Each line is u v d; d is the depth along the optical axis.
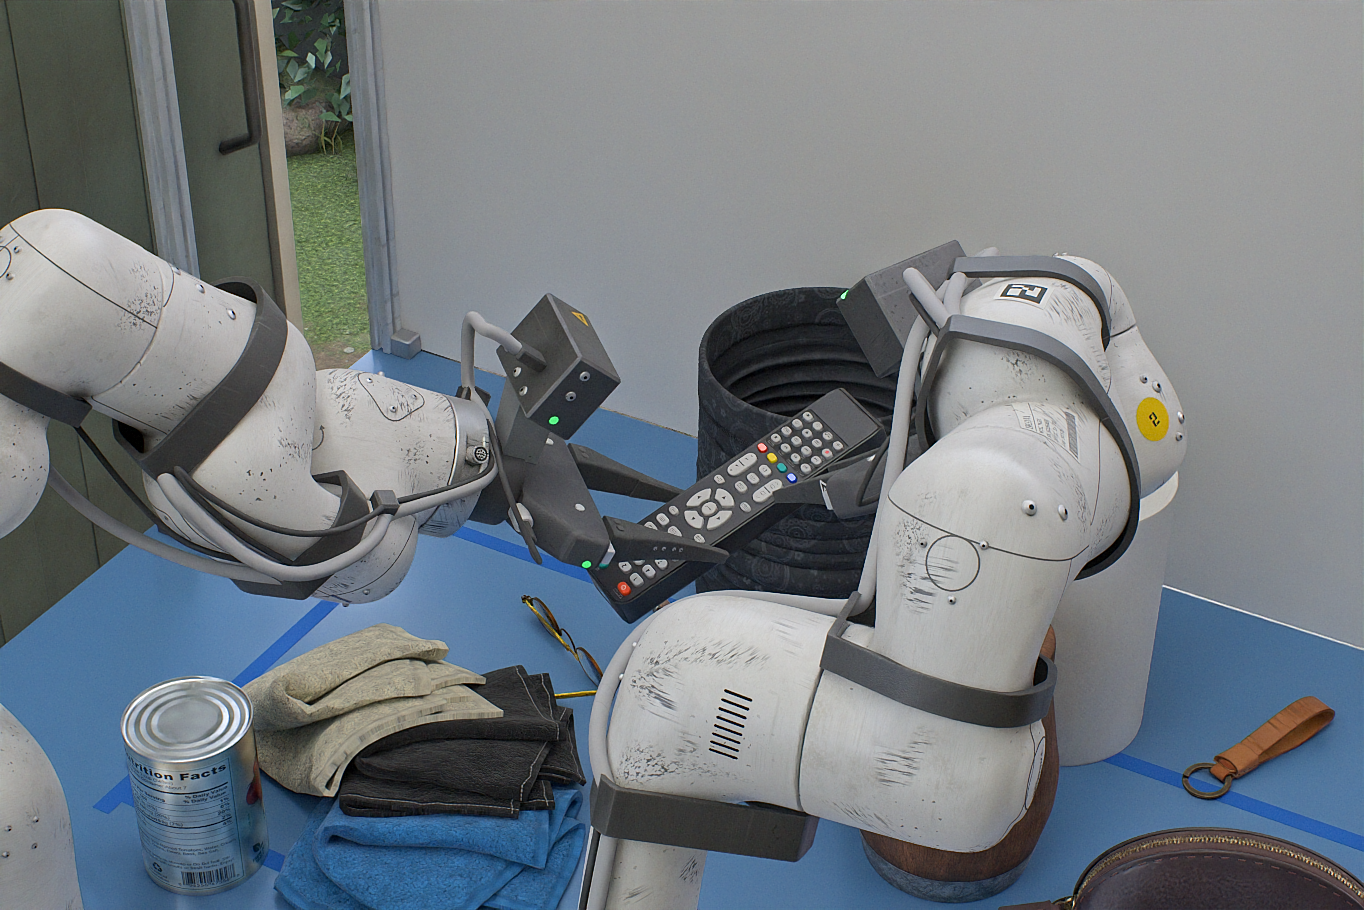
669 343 1.882
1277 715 1.611
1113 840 1.542
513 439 1.298
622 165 1.814
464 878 1.478
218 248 1.980
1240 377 1.640
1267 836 1.421
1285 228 1.566
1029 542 0.902
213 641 1.702
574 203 1.857
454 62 1.845
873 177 1.706
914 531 0.913
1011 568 0.901
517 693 1.605
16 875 1.186
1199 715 1.643
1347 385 1.602
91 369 1.091
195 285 1.139
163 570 1.770
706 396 1.625
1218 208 1.583
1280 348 1.613
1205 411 1.668
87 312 1.071
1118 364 1.106
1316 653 1.699
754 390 1.744
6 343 1.059
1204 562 1.734
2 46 1.695
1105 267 1.649
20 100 1.727
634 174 1.813
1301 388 1.621
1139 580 1.523
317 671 1.569
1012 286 1.041
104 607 1.733
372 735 1.517
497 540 1.803
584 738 1.620
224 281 1.208
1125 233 1.627
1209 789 1.582
